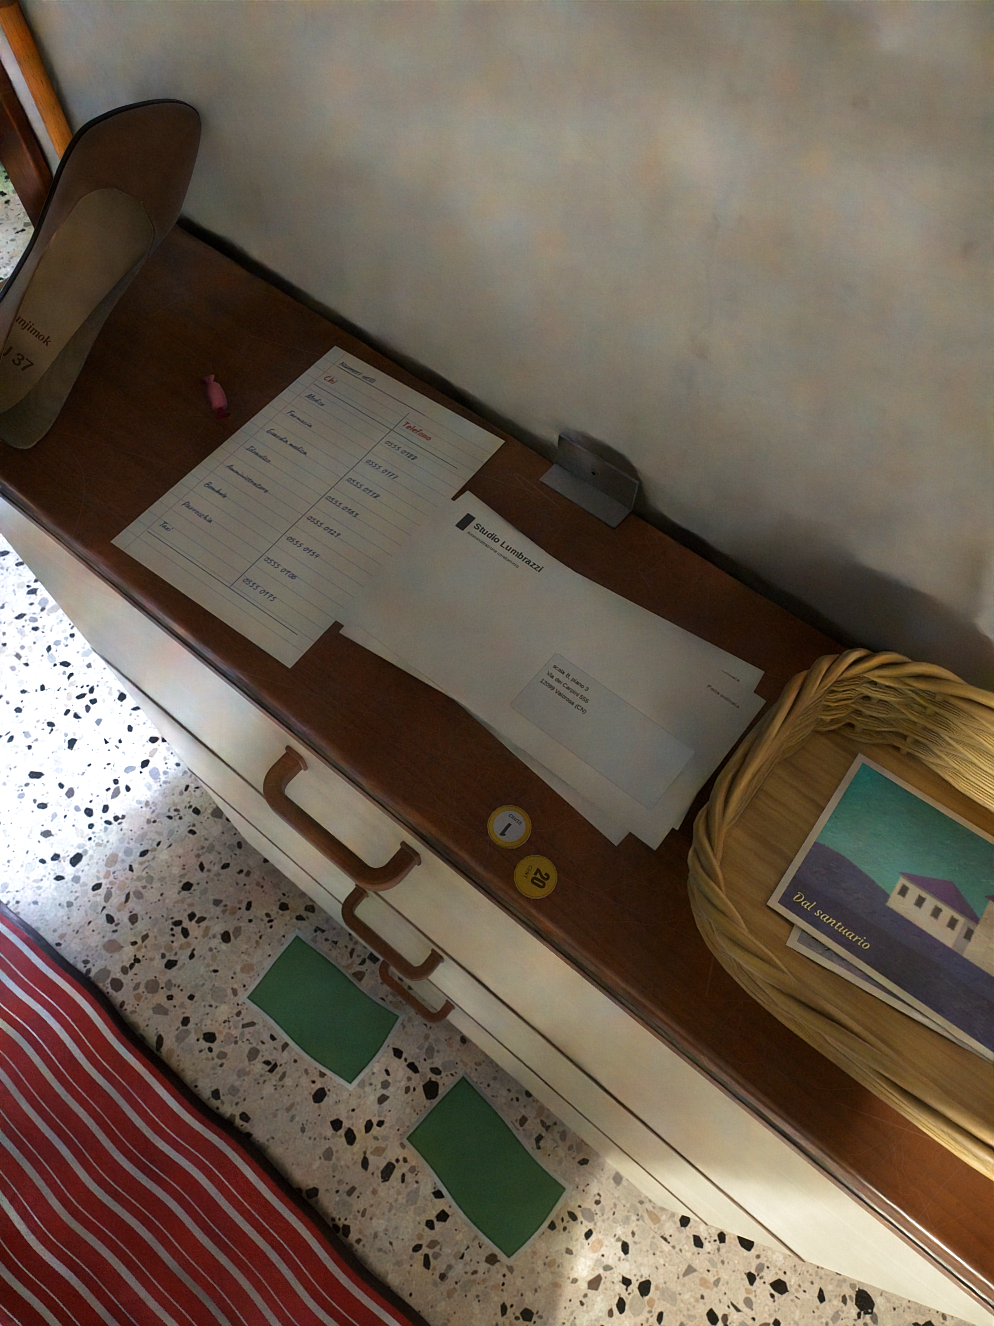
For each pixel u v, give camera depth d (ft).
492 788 1.614
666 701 1.676
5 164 2.732
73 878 5.230
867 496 1.522
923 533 1.500
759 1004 1.452
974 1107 1.364
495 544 1.831
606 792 1.593
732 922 1.286
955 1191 1.335
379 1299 4.294
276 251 2.180
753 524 1.757
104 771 5.535
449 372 2.065
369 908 3.256
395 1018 4.894
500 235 1.651
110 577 1.877
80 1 1.983
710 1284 4.369
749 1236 2.752
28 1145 4.582
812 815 1.573
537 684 1.687
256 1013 4.906
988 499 1.372
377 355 2.100
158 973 4.994
